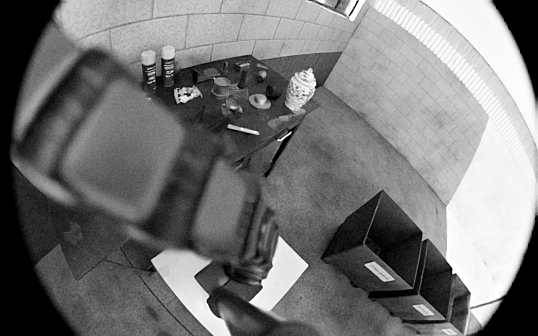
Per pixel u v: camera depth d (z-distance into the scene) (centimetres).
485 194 210.2
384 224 143.5
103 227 38.2
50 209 30.1
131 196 5.6
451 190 264.4
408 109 267.4
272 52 150.0
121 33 49.9
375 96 296.4
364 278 115.4
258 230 14.9
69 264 26.3
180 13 65.4
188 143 8.2
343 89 329.1
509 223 171.9
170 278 46.4
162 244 6.4
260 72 106.4
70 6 22.8
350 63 294.4
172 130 7.3
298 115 101.4
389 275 94.5
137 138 5.9
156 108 6.7
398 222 133.8
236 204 11.1
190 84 86.8
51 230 59.3
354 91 317.1
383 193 132.9
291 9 120.2
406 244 129.1
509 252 172.2
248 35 113.2
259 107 91.7
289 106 101.5
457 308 99.2
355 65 290.7
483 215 221.8
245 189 12.1
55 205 31.9
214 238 9.1
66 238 29.6
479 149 199.2
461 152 227.1
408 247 124.0
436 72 205.9
